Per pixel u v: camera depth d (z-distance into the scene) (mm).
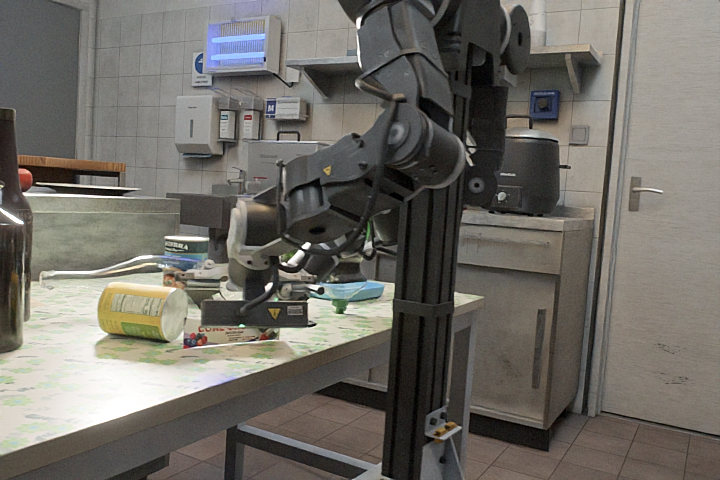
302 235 682
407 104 586
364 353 1053
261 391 821
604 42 2775
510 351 2447
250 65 3594
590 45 2533
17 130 4009
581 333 2796
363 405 2807
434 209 815
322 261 951
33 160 2324
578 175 2849
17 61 3966
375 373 2745
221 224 3386
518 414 2439
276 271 710
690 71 2697
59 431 568
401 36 629
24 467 532
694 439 2646
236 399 779
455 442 1523
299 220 651
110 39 4341
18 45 3961
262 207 715
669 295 2766
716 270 2673
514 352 2439
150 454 666
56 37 4177
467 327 1498
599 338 2827
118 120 4327
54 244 1473
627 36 2729
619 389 2880
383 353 1113
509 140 2516
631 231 2834
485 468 2229
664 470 2308
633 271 2835
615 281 2874
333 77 3468
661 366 2791
